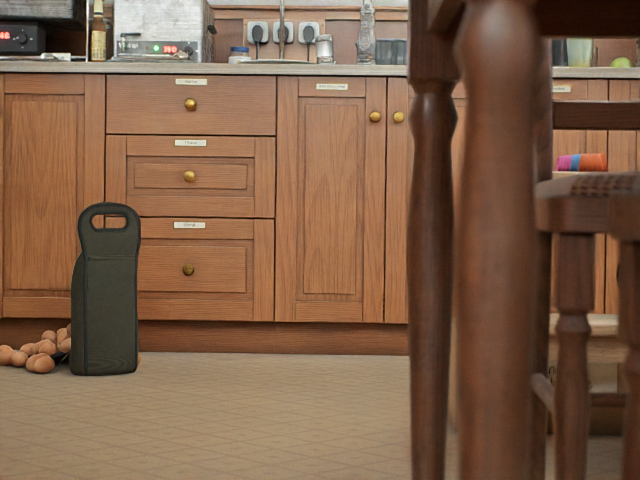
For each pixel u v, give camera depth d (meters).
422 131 1.504
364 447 2.303
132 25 3.920
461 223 0.866
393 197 3.714
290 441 2.354
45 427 2.470
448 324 1.515
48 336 3.473
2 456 2.177
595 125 1.728
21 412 2.647
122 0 3.919
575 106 1.729
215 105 3.720
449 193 1.510
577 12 1.506
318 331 3.793
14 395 2.886
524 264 0.854
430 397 1.509
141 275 3.739
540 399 1.740
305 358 3.687
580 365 1.365
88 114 3.729
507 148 0.852
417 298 1.509
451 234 1.509
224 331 3.800
